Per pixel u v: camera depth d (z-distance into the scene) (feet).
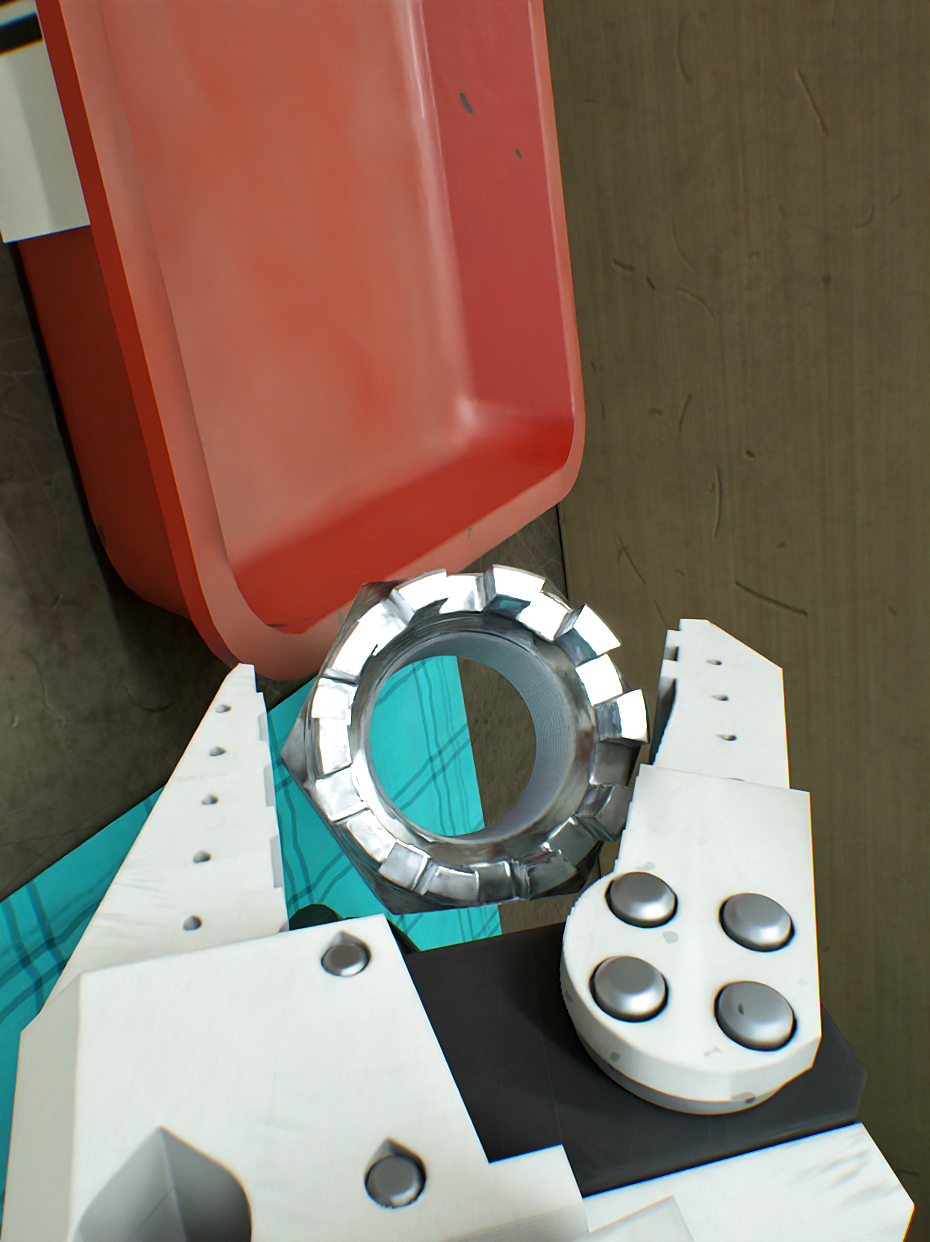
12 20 0.454
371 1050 0.270
